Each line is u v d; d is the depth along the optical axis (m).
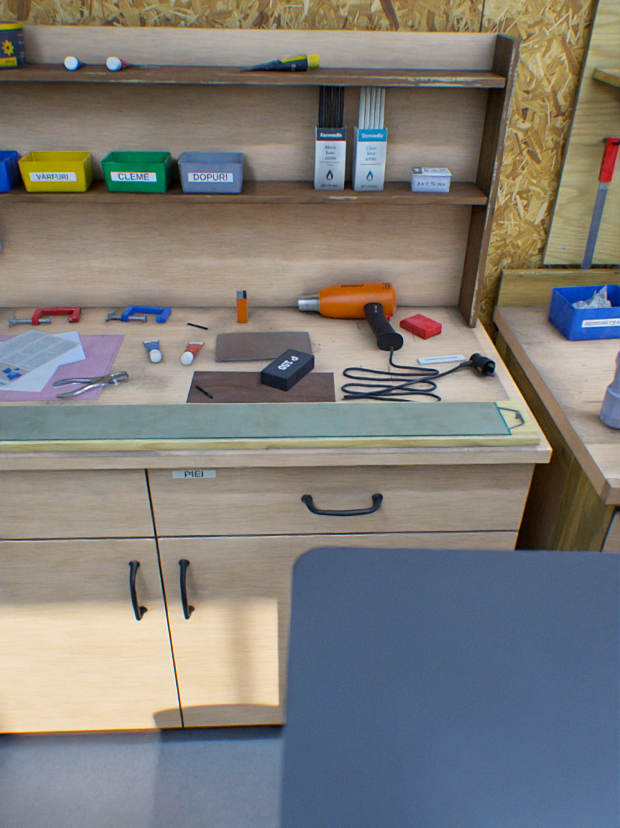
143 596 1.370
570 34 1.392
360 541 1.315
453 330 1.563
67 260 1.565
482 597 0.696
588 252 1.573
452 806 0.523
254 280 1.611
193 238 1.550
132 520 1.260
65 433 1.163
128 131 1.421
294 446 1.170
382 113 1.362
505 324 1.611
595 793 0.534
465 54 1.371
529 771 0.547
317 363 1.423
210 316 1.600
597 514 1.275
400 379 1.366
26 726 1.587
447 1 1.351
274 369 1.338
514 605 0.688
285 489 1.237
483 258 1.482
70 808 1.545
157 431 1.173
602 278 1.645
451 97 1.413
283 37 1.340
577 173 1.525
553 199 1.575
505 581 0.715
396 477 1.233
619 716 0.589
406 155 1.472
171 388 1.331
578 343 1.520
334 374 1.387
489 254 1.641
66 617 1.393
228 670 1.509
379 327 1.477
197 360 1.425
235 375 1.376
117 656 1.467
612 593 0.704
